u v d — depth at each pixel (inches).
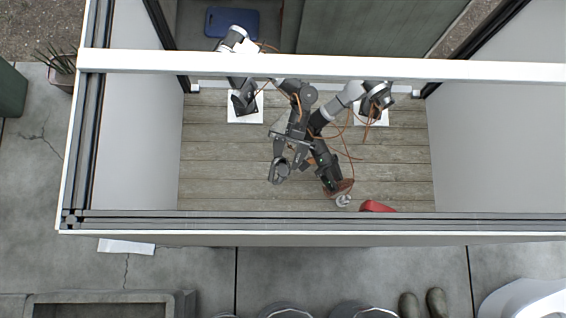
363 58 24.87
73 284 80.92
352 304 74.87
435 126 55.82
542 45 34.85
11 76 84.03
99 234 22.39
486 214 23.56
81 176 22.56
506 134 39.75
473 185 45.72
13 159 86.32
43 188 85.22
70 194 22.29
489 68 25.28
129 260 82.76
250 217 22.63
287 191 54.64
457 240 31.45
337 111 44.68
